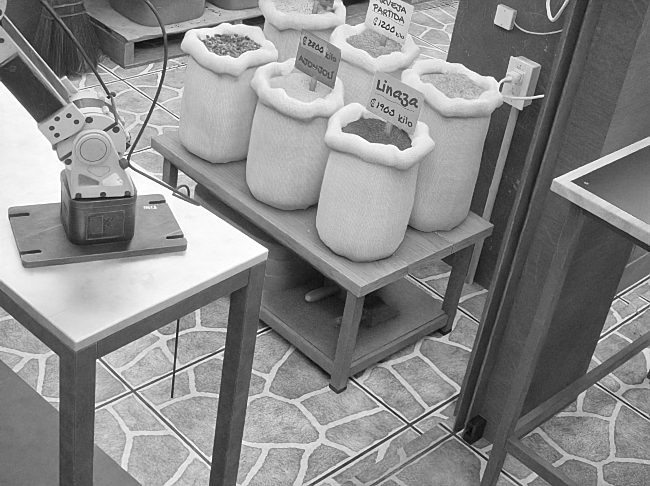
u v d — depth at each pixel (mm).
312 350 2468
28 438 1753
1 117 1572
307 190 2410
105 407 2298
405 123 2210
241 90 2474
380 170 2168
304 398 2418
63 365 1207
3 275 1250
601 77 1891
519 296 2190
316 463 2250
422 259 2362
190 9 3854
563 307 2190
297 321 2543
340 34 2434
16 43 1160
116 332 1221
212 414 2330
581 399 2560
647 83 1936
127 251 1313
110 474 1713
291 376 2477
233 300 1416
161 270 1306
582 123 1950
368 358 2471
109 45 3756
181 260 1330
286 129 2318
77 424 1243
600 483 2323
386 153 2130
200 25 3874
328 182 2243
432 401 2475
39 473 1692
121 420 2272
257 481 2181
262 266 1386
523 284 2172
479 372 2334
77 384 1207
